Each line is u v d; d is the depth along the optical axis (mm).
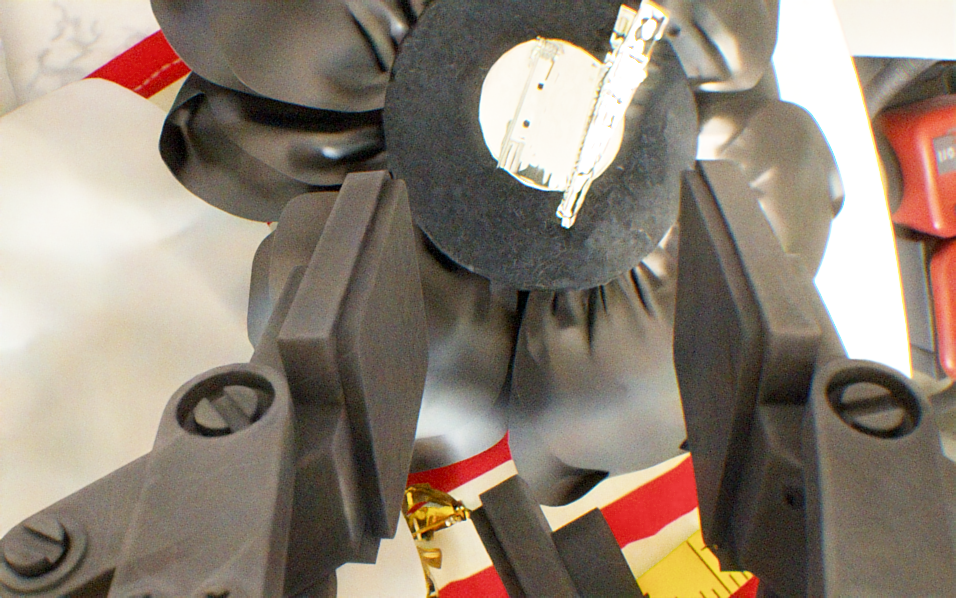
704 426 81
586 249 140
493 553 88
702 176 84
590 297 148
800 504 58
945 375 884
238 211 156
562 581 83
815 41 159
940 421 1045
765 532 64
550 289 144
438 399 158
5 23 181
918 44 253
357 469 84
